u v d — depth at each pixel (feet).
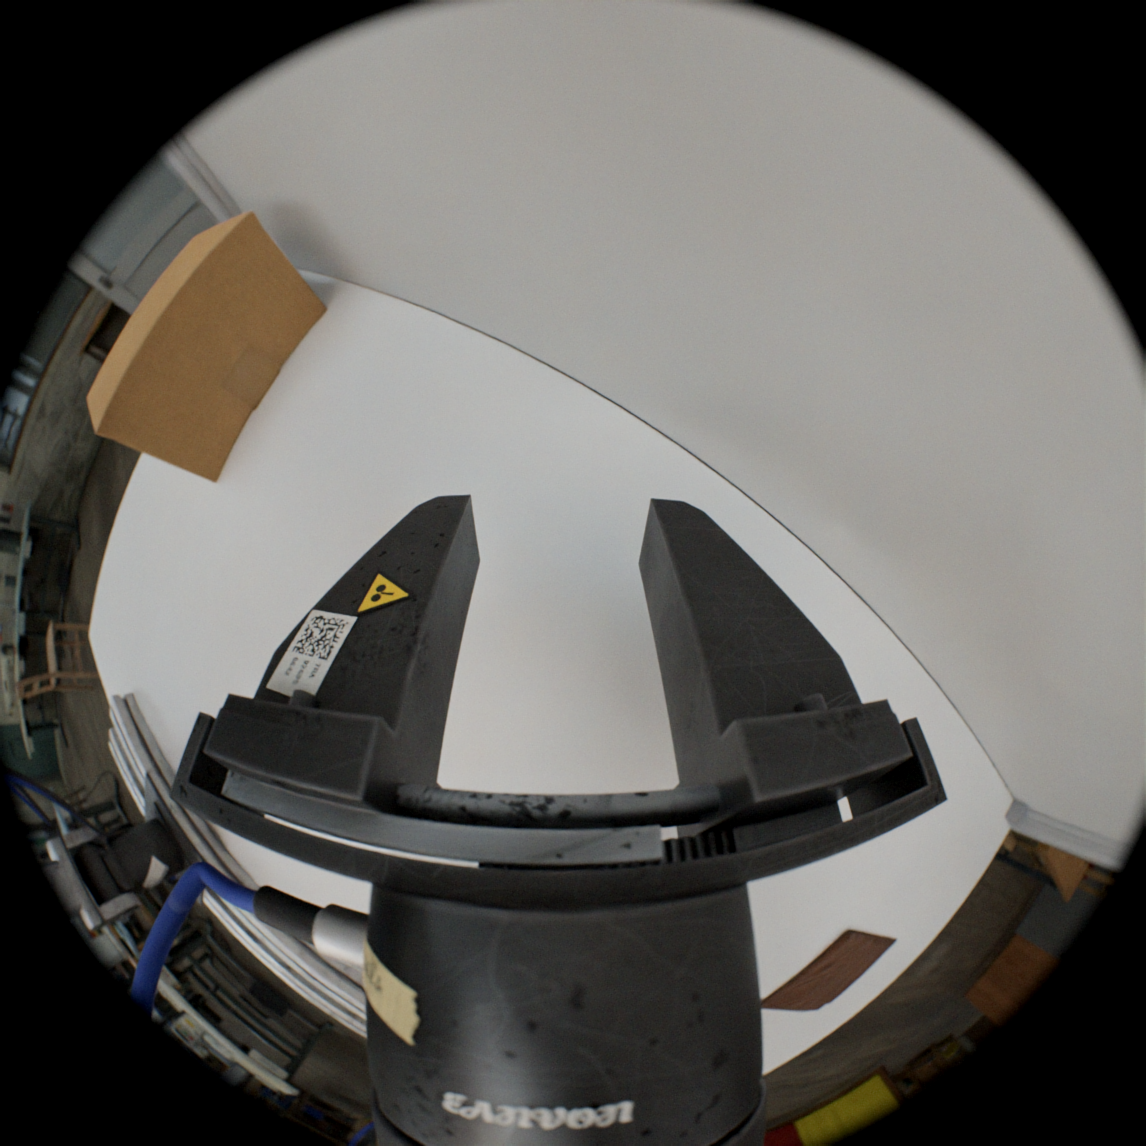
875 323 0.253
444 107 0.180
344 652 0.203
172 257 1.973
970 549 0.372
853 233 0.177
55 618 3.176
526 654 0.759
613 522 0.780
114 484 3.782
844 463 0.481
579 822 0.165
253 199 0.418
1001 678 0.465
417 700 0.205
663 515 0.325
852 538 0.617
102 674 0.760
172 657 0.765
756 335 0.395
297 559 0.784
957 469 0.306
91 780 3.097
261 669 0.761
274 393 0.833
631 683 0.752
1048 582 0.247
